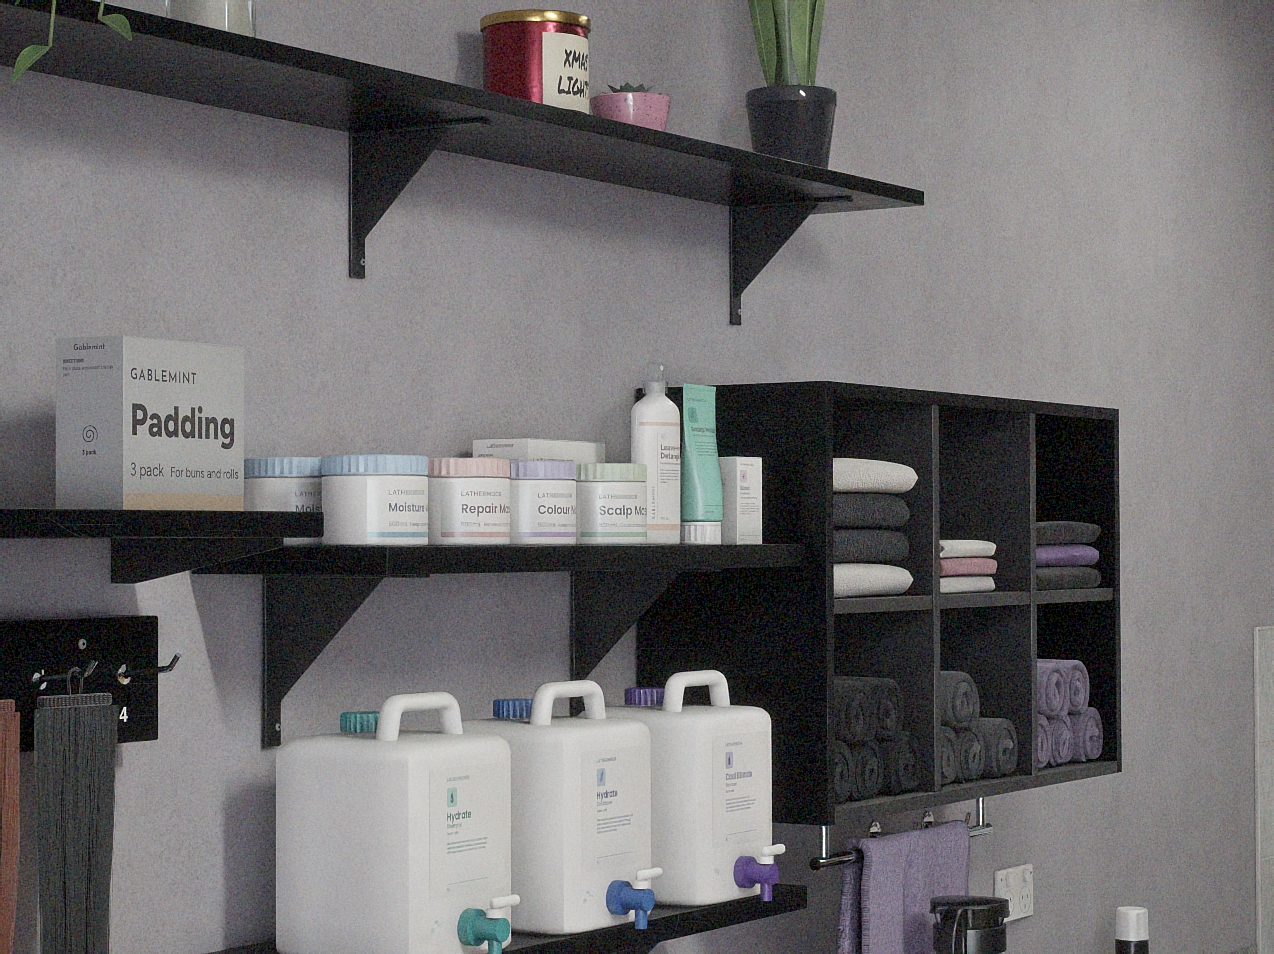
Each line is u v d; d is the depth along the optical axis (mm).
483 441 2819
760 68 3385
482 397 2887
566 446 2852
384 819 2408
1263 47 4874
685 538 2903
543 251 2986
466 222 2868
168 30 2201
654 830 2821
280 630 2581
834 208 3339
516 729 2633
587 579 3012
